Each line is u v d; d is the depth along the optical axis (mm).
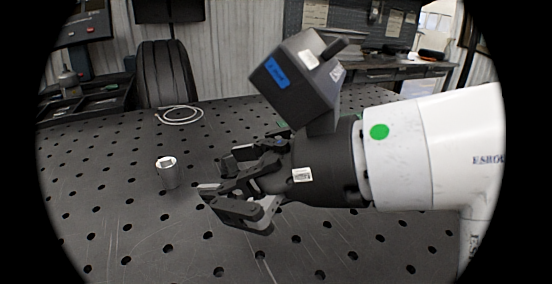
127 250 227
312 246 248
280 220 281
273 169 181
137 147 419
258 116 577
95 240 232
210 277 211
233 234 259
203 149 423
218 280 209
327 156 139
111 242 233
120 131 475
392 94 807
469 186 95
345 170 132
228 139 461
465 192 98
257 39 1498
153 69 672
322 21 1594
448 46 1832
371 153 122
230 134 480
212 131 490
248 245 247
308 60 116
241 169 372
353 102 700
